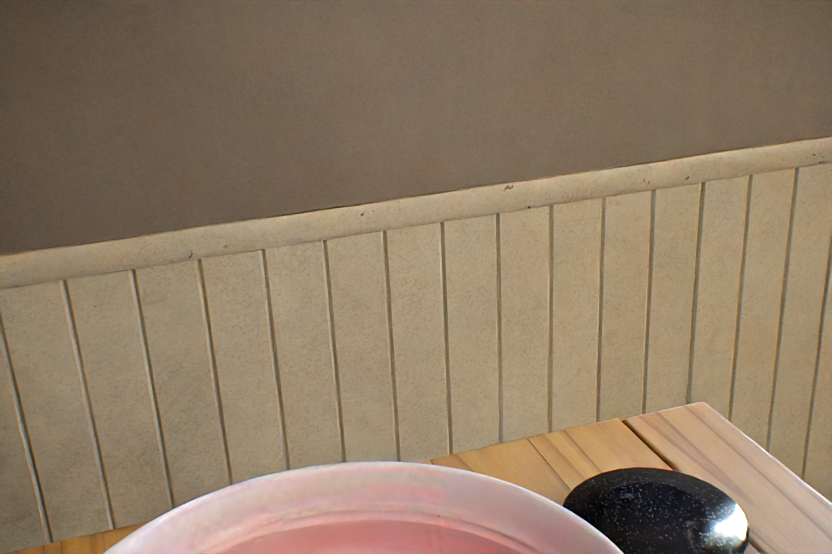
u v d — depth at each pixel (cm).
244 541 17.9
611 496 35.3
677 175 98.4
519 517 17.3
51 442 88.0
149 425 90.4
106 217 82.5
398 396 97.8
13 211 79.9
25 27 75.4
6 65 75.9
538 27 88.5
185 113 81.5
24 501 89.3
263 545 18.1
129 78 79.1
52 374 85.8
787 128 101.0
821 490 122.1
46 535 91.2
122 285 85.0
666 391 108.5
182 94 80.8
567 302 100.1
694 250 102.9
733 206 102.4
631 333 104.1
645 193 98.4
